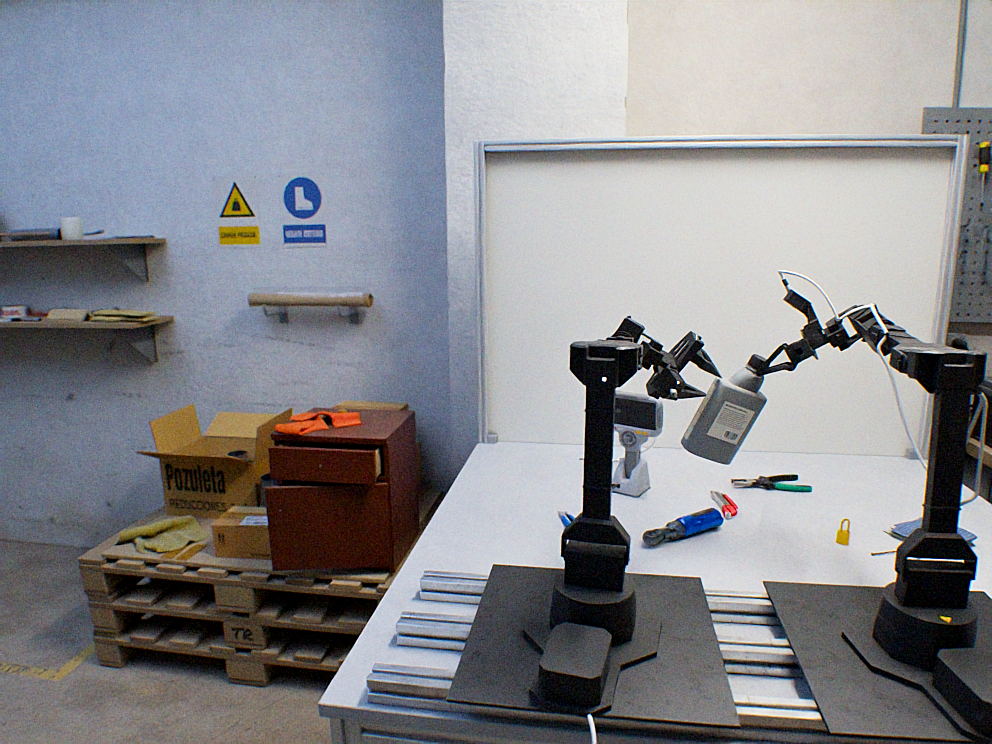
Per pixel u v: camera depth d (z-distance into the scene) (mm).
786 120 2349
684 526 1412
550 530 1474
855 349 1891
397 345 2753
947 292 1795
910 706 827
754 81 2337
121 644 2271
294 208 2692
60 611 2655
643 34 2359
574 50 2067
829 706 834
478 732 888
